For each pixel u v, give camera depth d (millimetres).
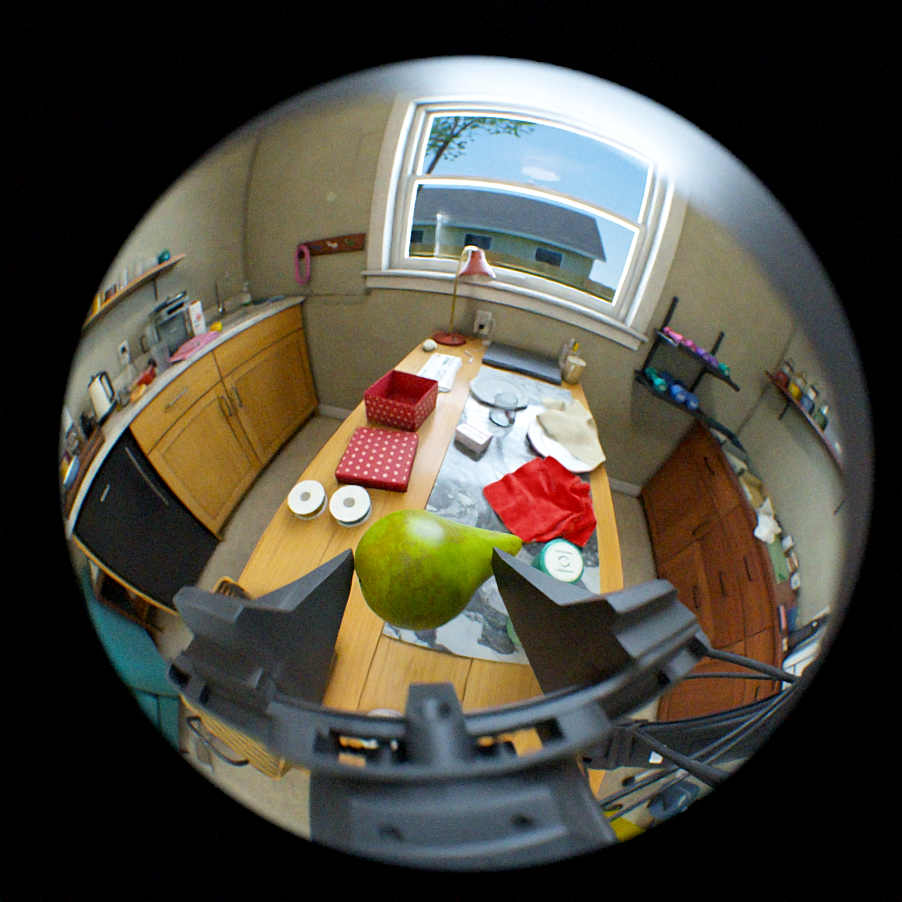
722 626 518
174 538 554
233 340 714
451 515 459
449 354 936
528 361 953
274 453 1342
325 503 428
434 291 977
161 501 486
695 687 457
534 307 949
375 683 247
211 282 653
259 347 897
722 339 701
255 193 434
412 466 522
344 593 92
